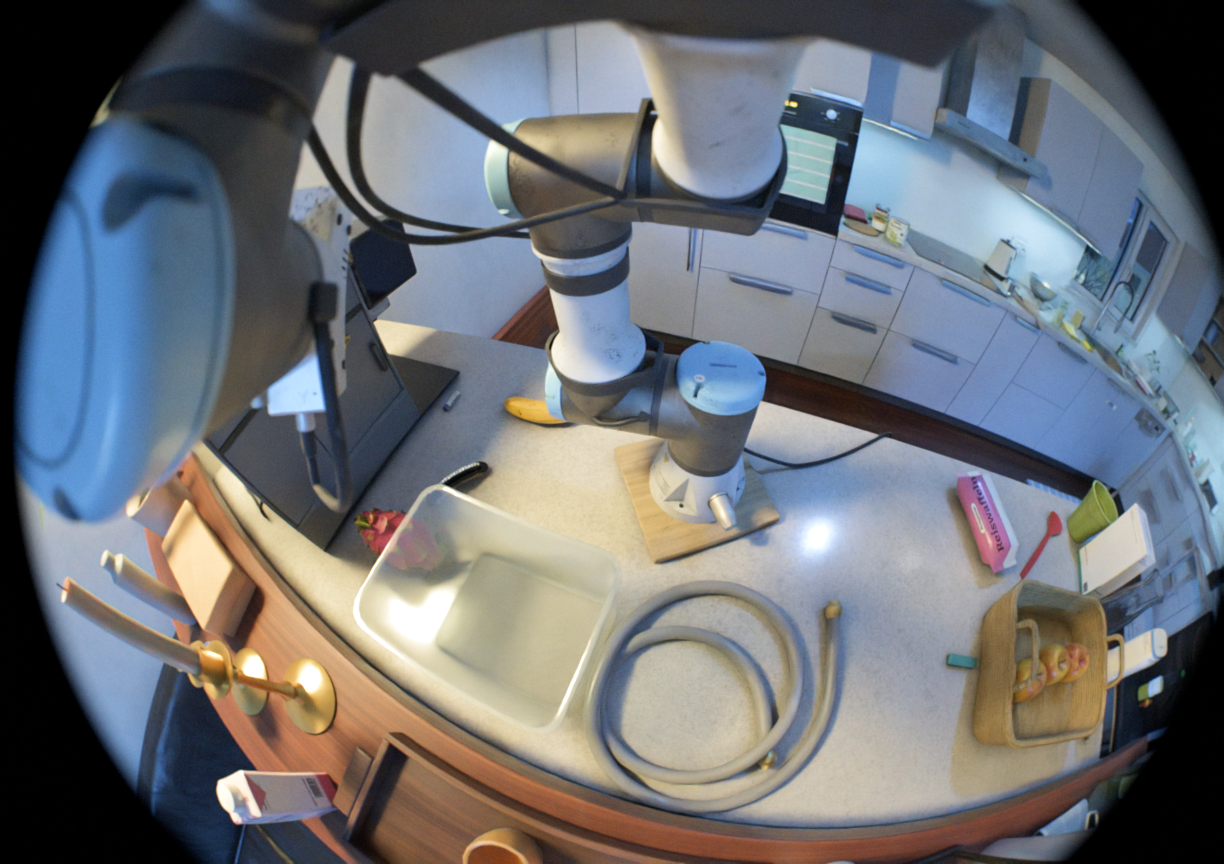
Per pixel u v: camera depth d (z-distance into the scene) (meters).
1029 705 0.218
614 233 0.228
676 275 1.800
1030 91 0.506
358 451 0.471
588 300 0.273
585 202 0.196
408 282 1.018
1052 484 1.430
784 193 1.255
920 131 0.971
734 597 0.419
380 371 0.482
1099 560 0.280
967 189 1.216
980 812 0.110
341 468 0.105
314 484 0.155
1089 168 0.476
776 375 2.032
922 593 0.392
